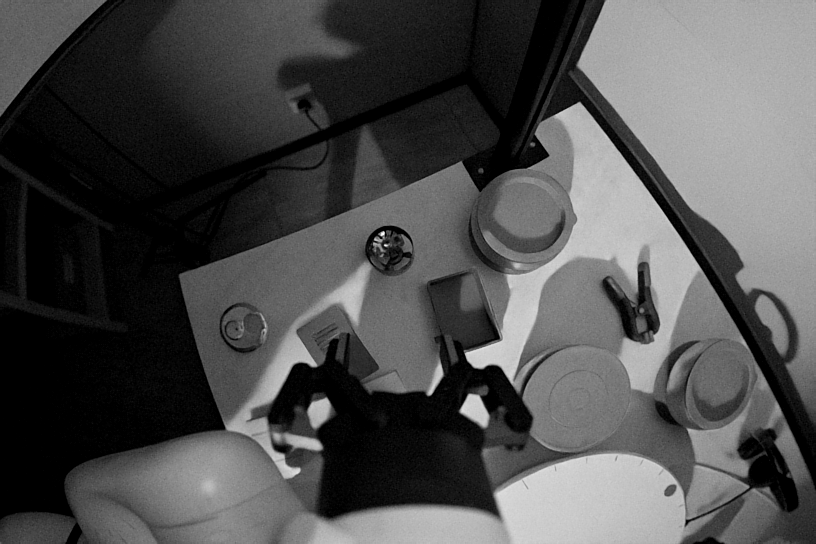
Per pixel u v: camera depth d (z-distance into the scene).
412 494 0.080
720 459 0.238
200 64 0.898
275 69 1.042
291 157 1.366
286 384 0.163
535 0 0.930
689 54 0.471
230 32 0.876
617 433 0.302
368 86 1.300
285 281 0.441
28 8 0.214
